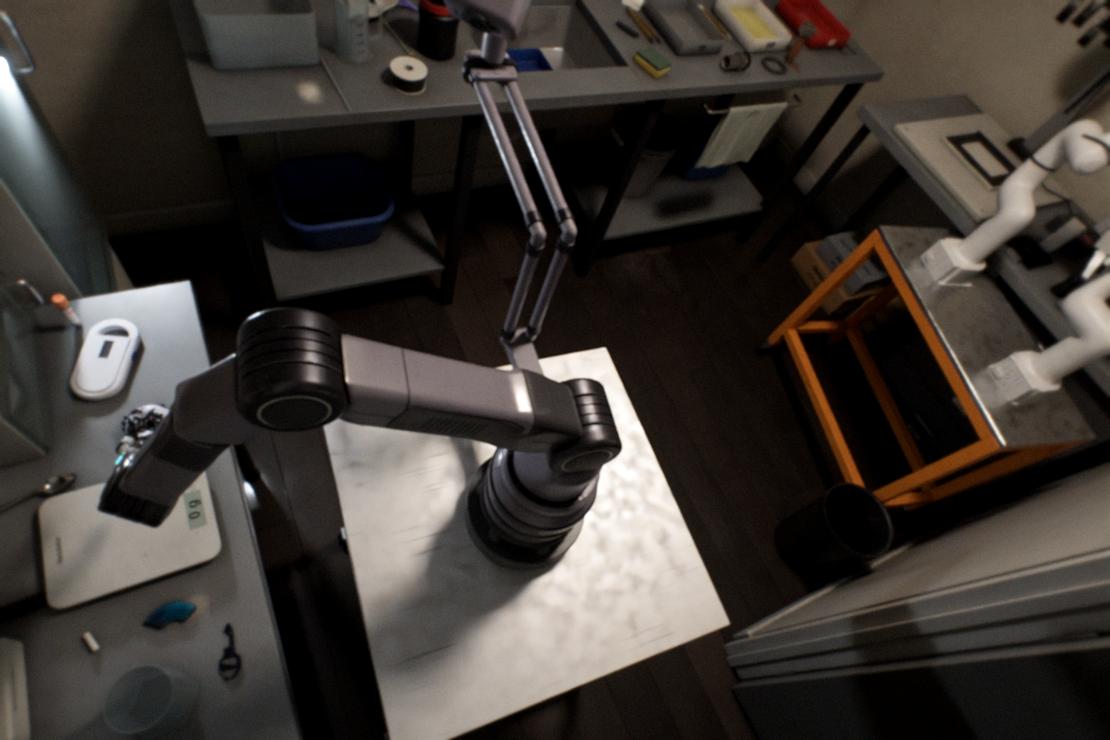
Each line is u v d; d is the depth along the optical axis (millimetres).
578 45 1948
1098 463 1993
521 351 953
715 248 2803
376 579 922
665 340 2458
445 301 2262
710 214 2571
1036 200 2071
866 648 1364
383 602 908
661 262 2674
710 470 2204
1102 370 1734
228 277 2132
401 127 2148
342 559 1761
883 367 2406
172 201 2091
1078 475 1931
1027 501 1889
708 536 2072
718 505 2140
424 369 545
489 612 937
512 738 1640
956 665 1118
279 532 1757
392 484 999
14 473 900
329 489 1851
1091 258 2012
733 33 1970
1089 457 2297
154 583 873
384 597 912
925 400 2284
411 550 955
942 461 1745
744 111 1887
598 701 1735
